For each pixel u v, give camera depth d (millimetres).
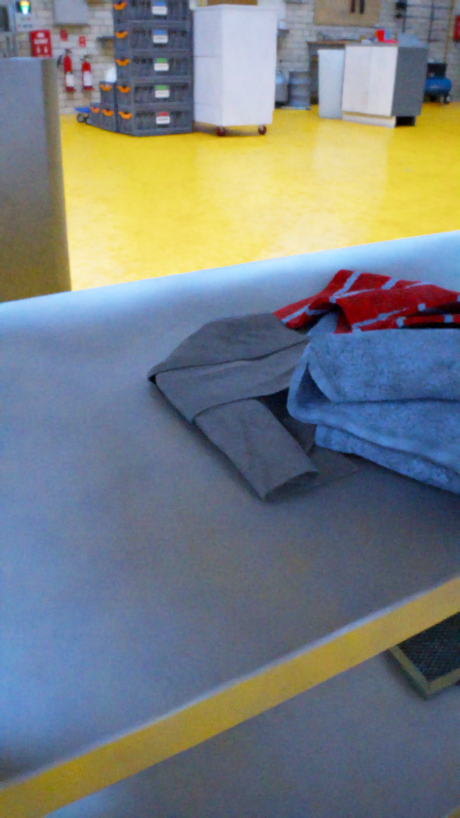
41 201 1280
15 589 278
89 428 397
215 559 296
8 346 506
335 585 281
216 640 255
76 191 3562
